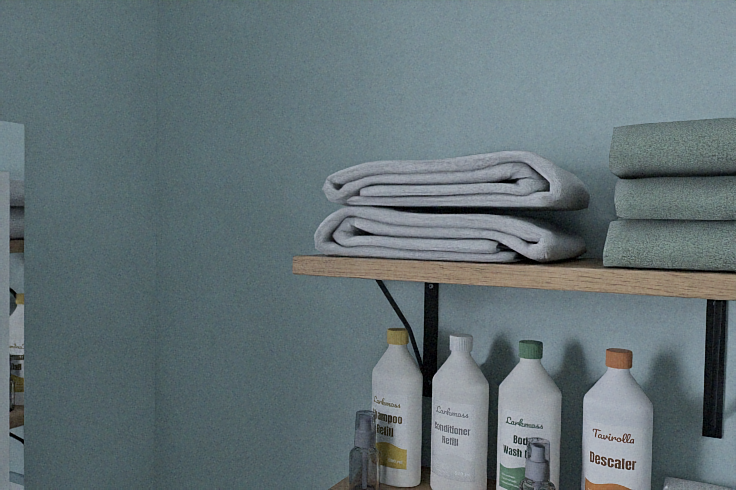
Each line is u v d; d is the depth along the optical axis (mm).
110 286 1282
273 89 1243
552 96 1012
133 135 1322
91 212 1237
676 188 726
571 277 741
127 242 1316
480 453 973
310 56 1205
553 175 774
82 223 1220
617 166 735
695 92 924
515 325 1045
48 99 1150
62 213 1182
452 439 978
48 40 1147
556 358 1017
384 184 890
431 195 848
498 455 965
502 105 1047
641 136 724
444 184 850
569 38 999
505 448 949
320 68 1196
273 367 1255
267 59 1248
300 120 1217
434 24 1096
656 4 944
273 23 1240
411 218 846
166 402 1379
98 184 1250
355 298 1173
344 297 1183
